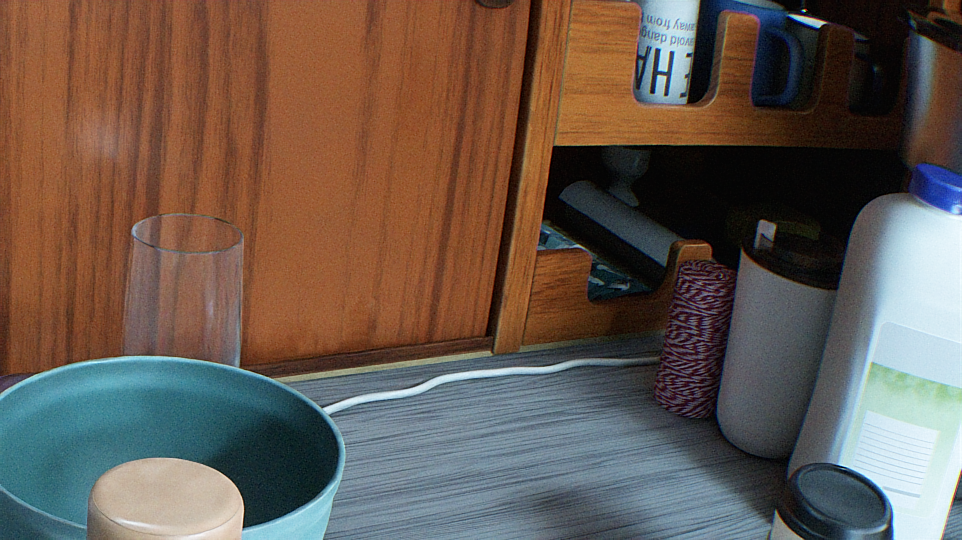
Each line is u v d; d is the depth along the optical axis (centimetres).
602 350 95.6
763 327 78.0
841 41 89.7
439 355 92.3
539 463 81.4
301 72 78.5
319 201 83.5
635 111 86.8
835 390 69.7
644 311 96.4
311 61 78.3
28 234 78.4
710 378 85.5
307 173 82.2
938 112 70.4
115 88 75.4
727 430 83.5
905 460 67.8
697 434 85.4
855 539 56.4
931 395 65.5
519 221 88.3
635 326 96.9
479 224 88.3
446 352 92.3
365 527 74.9
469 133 84.4
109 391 68.0
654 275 104.8
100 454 69.2
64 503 68.6
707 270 83.9
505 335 92.9
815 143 94.0
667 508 77.4
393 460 81.1
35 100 74.2
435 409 86.8
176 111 77.3
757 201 122.3
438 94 82.2
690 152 120.0
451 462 81.1
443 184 85.8
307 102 79.6
